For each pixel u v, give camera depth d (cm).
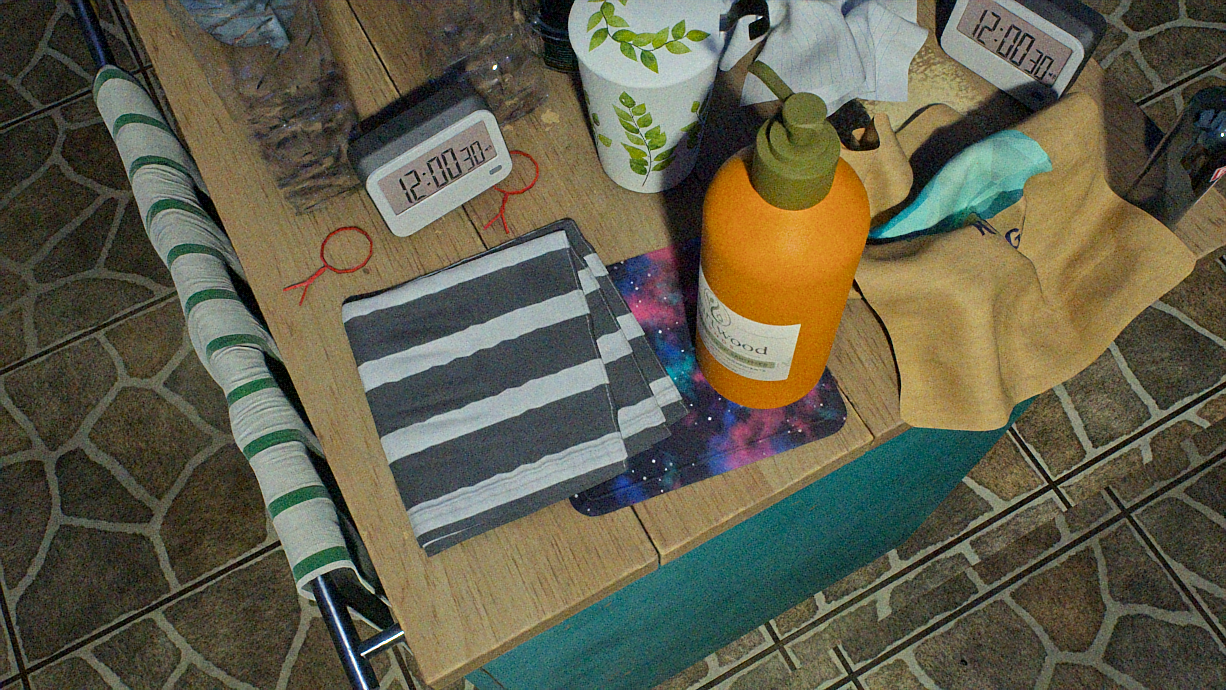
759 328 52.9
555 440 61.0
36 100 180.2
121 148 82.4
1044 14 66.4
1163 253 61.7
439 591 58.5
